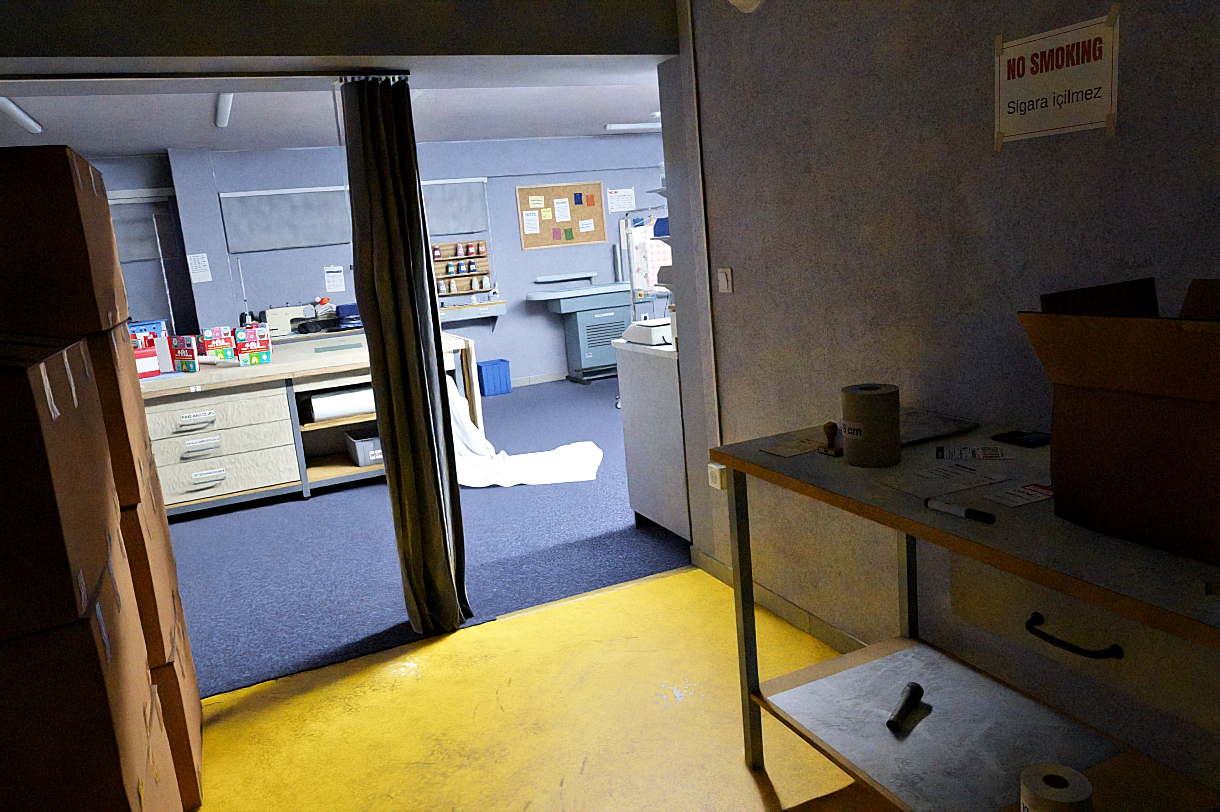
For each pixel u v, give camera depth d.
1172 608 1.133
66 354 1.699
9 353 1.493
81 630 1.463
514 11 2.911
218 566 4.224
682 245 3.379
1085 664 1.266
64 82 2.725
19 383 1.362
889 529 2.549
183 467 4.936
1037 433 1.963
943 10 2.079
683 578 3.571
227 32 2.573
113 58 2.483
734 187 2.994
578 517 4.463
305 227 7.593
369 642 3.246
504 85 3.480
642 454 4.016
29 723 1.444
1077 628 1.269
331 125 6.368
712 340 3.265
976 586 1.435
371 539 4.416
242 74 2.804
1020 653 2.178
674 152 3.323
